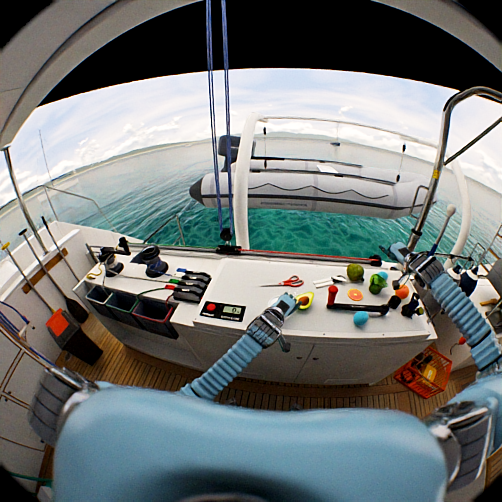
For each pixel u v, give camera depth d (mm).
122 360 1276
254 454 63
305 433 77
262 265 1023
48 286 1146
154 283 986
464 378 807
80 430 51
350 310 745
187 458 56
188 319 792
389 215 1630
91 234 2373
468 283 800
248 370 1033
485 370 137
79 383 117
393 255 478
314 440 70
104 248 969
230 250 1111
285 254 1087
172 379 1200
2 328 427
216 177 905
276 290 869
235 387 1176
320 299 810
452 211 569
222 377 357
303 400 1068
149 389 121
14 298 744
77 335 1031
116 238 2930
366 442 61
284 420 94
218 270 1001
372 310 688
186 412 92
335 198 1639
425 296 1061
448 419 69
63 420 64
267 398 1102
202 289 897
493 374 90
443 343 1097
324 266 998
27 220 894
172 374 1235
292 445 68
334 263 1037
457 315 243
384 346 655
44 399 73
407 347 650
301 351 751
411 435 56
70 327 1001
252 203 1850
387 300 766
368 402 967
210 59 564
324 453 60
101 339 1417
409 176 1969
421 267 349
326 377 963
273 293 854
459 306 245
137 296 907
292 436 75
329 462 53
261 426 86
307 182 1653
